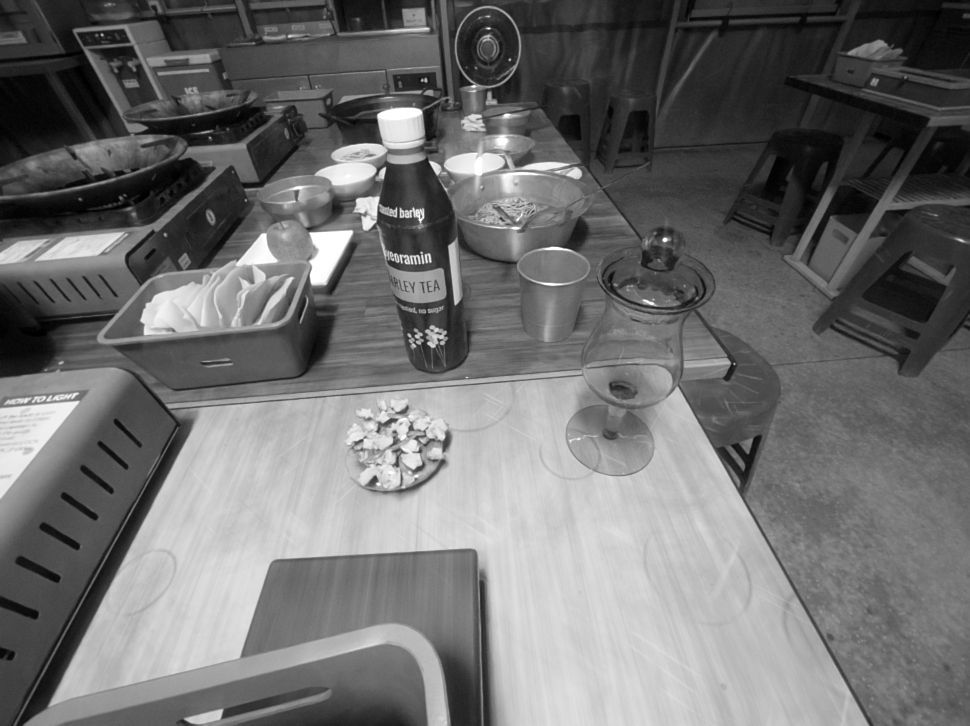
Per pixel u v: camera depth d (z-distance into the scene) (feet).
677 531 0.969
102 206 2.016
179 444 1.212
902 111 3.857
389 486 0.979
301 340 1.437
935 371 4.645
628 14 12.536
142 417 1.062
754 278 6.162
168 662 0.814
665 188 8.796
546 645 0.814
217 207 2.257
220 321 1.335
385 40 7.005
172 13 8.009
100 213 1.815
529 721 0.730
